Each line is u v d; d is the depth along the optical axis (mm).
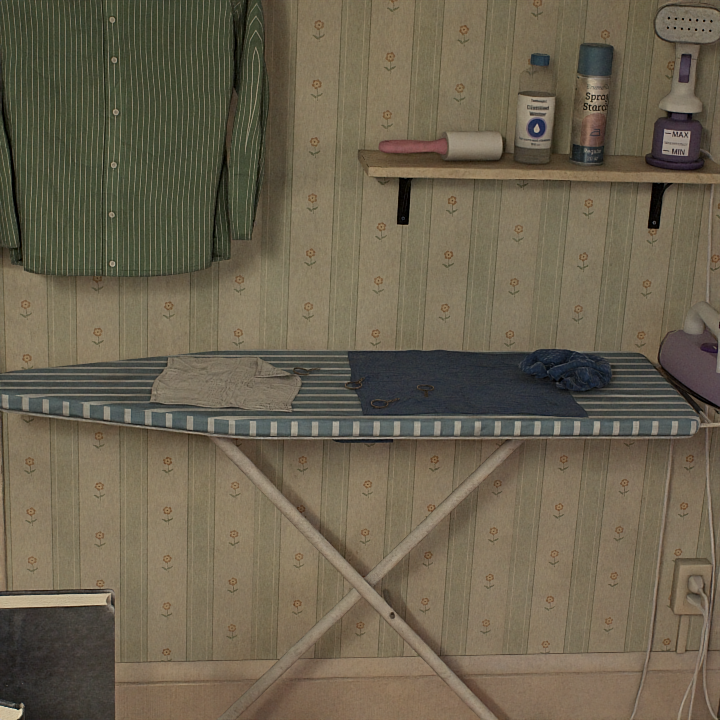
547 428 2573
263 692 2915
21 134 2454
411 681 3150
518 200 2857
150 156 2489
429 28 2732
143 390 2611
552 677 3187
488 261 2890
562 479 3060
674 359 2832
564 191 2862
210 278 2836
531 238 2885
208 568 3031
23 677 1400
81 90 2453
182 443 2937
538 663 3181
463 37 2744
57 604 1394
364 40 2725
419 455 3005
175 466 2951
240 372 2717
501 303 2921
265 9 2686
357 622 3112
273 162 2778
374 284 2878
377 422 2535
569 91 2800
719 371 2696
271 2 2684
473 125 2800
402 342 2923
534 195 2858
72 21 2417
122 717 3096
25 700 1408
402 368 2779
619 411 2623
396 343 2922
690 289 2958
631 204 2887
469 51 2754
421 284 2889
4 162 2469
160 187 2506
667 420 2600
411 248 2863
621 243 2910
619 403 2661
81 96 2457
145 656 3079
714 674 3233
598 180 2707
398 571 3084
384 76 2751
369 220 2836
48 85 2448
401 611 3116
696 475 3094
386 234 2848
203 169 2507
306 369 2735
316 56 2724
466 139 2702
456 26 2736
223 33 2443
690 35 2645
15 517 2946
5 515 2942
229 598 3059
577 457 3048
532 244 2889
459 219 2856
